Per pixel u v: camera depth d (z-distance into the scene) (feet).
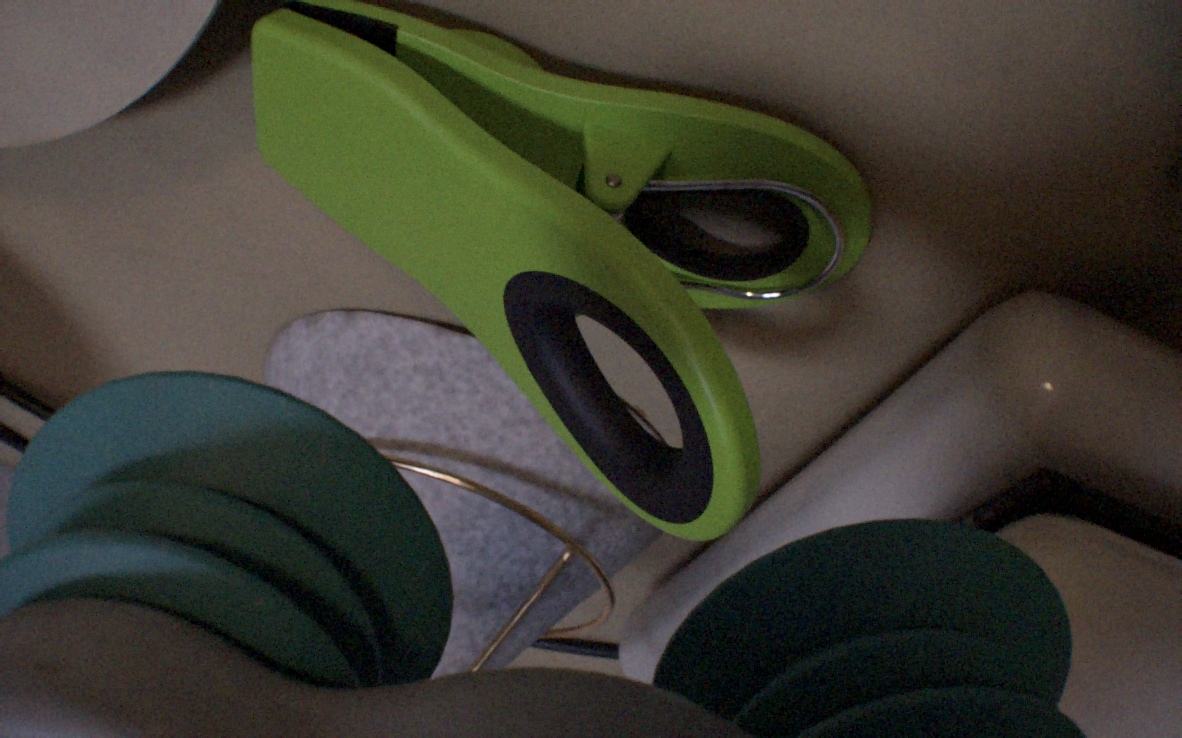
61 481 0.194
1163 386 0.470
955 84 0.455
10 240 0.791
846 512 0.603
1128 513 0.482
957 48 0.438
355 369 0.738
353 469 0.197
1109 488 0.484
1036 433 0.469
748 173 0.492
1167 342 0.556
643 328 0.412
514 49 0.499
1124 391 0.462
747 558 0.723
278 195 0.655
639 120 0.473
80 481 0.192
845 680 0.191
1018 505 0.495
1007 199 0.504
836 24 0.446
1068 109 0.447
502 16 0.491
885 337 0.623
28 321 0.908
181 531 0.175
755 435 0.412
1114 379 0.462
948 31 0.432
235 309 0.791
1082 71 0.427
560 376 0.494
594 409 0.495
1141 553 0.410
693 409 0.409
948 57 0.443
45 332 0.918
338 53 0.452
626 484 0.487
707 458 0.416
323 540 0.195
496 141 0.445
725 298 0.584
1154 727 0.374
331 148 0.501
